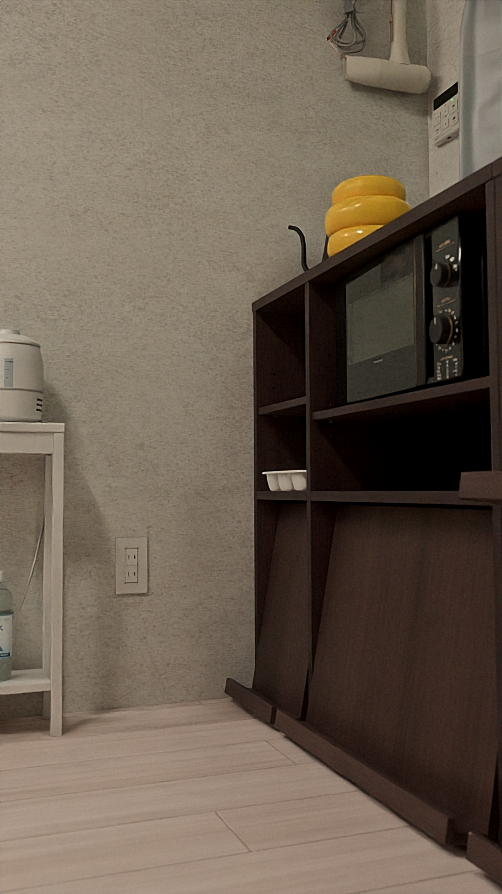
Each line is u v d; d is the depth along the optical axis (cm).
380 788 122.1
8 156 179.6
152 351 188.1
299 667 168.4
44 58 183.5
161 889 98.9
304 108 204.6
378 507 151.1
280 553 188.2
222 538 191.3
